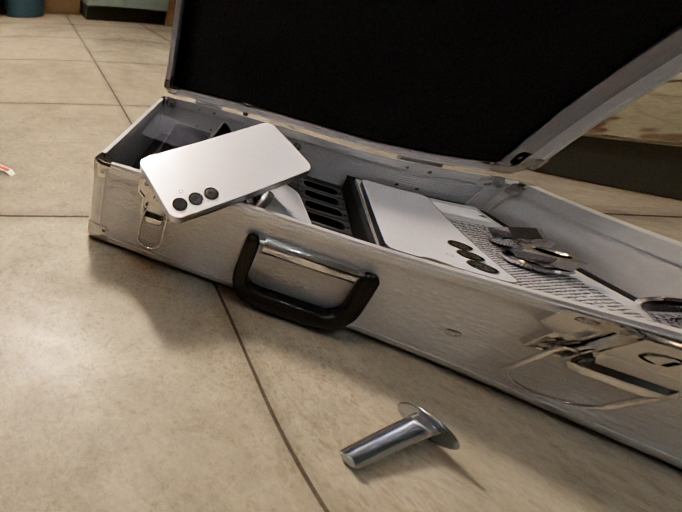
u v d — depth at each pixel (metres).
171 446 0.222
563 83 0.346
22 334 0.315
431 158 0.389
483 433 0.230
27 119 0.736
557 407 0.239
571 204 0.316
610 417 0.231
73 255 0.406
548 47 0.342
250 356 0.283
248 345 0.293
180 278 0.373
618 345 0.208
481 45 0.357
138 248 0.396
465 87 0.371
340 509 0.189
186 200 0.318
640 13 0.324
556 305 0.215
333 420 0.227
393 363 0.265
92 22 1.953
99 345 0.305
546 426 0.240
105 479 0.205
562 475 0.220
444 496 0.200
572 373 0.228
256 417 0.233
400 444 0.208
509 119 0.365
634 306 0.262
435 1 0.362
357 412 0.232
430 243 0.299
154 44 1.480
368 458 0.202
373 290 0.255
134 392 0.264
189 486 0.197
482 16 0.351
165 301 0.347
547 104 0.353
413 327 0.258
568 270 0.277
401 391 0.246
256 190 0.311
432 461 0.212
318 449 0.212
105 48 1.351
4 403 0.257
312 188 0.449
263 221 0.305
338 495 0.193
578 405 0.229
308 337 0.292
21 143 0.643
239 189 0.316
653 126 0.500
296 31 0.452
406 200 0.367
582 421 0.237
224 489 0.194
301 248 0.290
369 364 0.264
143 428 0.236
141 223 0.373
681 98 0.491
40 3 2.033
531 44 0.345
